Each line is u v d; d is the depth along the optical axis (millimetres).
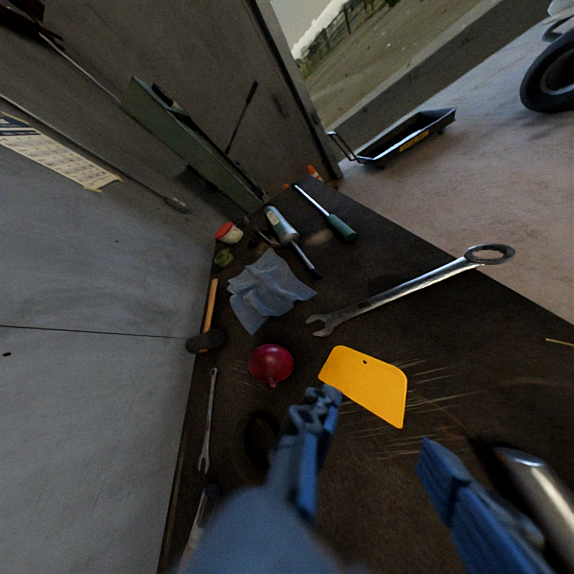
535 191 842
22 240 359
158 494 289
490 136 1150
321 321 292
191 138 739
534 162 912
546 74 928
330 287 319
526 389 143
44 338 301
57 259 383
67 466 245
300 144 1759
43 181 466
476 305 189
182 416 378
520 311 168
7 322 282
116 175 698
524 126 1049
